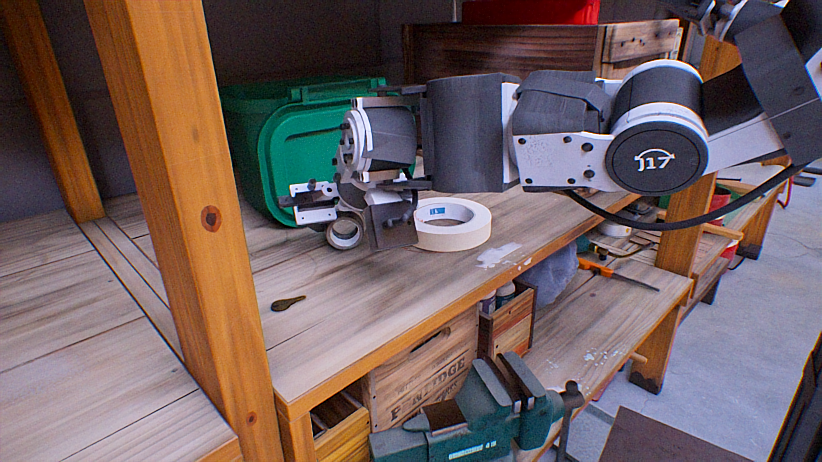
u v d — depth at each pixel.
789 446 0.457
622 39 0.627
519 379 0.710
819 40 0.227
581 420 1.386
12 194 0.699
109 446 0.326
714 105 0.288
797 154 0.265
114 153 0.776
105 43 0.280
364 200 0.472
